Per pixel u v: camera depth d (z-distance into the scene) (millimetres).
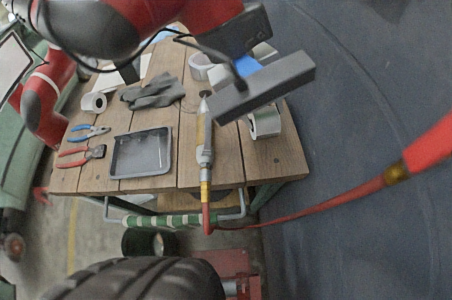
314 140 346
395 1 80
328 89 266
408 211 120
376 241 167
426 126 96
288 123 406
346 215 243
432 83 78
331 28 210
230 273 968
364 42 154
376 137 172
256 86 166
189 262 172
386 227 152
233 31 180
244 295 551
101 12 85
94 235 1087
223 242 1068
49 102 366
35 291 752
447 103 66
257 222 1116
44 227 1087
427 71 80
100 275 112
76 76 1604
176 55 568
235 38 187
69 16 77
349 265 219
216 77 252
